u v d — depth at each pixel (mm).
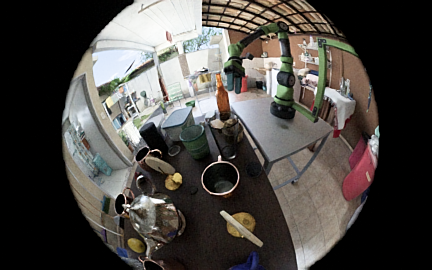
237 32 2237
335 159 776
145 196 147
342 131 906
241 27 1887
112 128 1030
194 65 4022
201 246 136
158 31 1223
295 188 782
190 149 325
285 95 429
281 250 84
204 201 246
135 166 1395
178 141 482
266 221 170
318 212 440
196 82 4603
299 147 329
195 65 4032
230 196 191
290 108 457
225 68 344
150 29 927
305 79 1393
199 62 3970
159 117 530
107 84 2372
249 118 541
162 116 525
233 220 105
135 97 4176
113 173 1251
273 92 2424
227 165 245
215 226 184
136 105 4290
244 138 422
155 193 176
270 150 351
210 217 206
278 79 422
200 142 318
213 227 182
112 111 3434
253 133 441
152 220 106
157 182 307
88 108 452
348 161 589
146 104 4655
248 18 1248
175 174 324
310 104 1761
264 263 65
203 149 342
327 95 531
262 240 130
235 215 198
